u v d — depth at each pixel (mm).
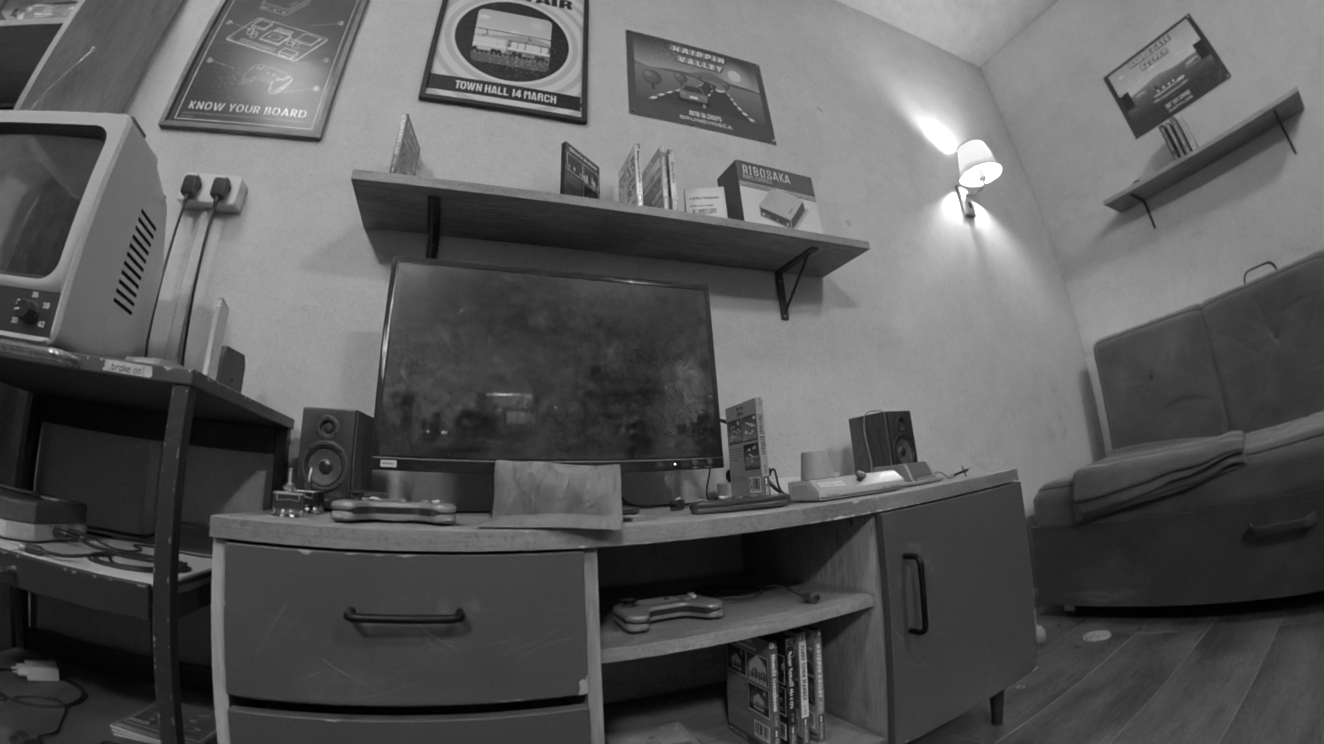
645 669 903
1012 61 2301
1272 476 677
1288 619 529
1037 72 2161
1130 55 1684
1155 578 898
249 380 884
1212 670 545
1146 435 1426
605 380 960
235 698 402
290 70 1144
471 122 1270
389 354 844
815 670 674
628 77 1507
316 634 443
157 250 699
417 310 888
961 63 2434
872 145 1811
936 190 1862
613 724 758
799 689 662
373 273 1051
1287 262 1089
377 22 1287
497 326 928
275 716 390
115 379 462
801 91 1780
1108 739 518
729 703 729
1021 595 758
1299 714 270
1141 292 1664
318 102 1142
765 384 1277
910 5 2159
